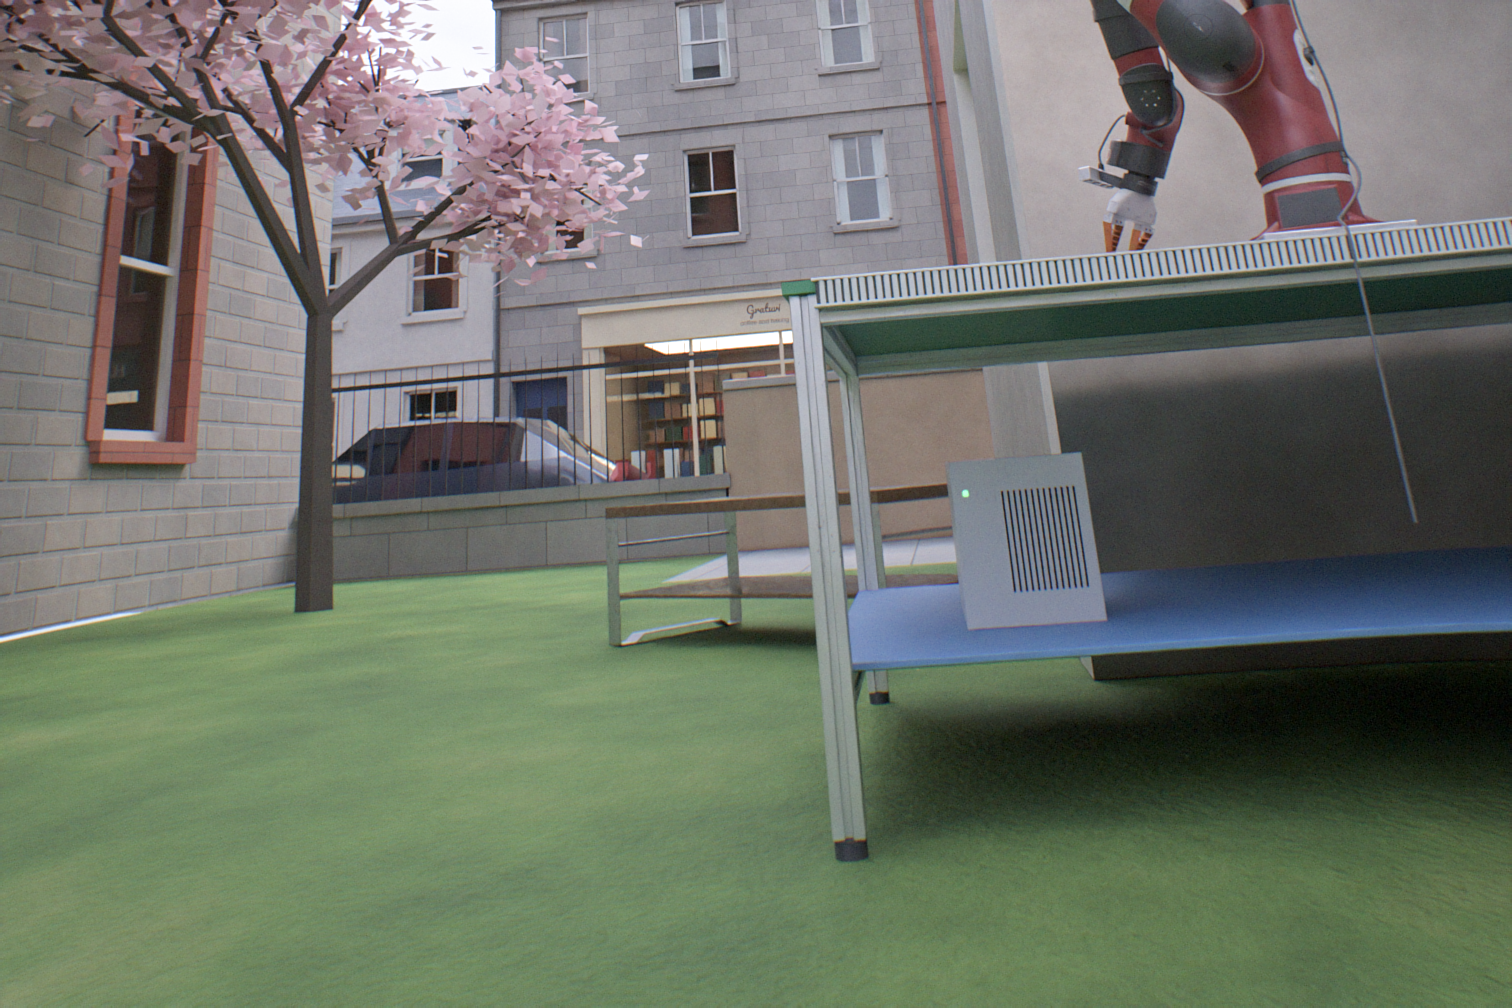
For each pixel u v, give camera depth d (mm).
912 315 1967
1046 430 3473
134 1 6955
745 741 2584
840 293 1950
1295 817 1792
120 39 7003
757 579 4567
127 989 1586
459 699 3417
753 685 3286
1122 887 1555
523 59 8770
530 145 8959
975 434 9503
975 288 1932
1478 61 3317
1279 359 3137
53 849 2258
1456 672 2750
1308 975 1318
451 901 1701
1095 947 1384
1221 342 3055
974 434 9504
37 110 7171
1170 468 3087
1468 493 2981
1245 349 3156
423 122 9095
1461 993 1310
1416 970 1343
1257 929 1419
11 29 7146
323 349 7530
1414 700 2494
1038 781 2078
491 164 8248
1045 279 1921
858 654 1934
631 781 2304
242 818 2270
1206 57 1987
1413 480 3006
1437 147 3257
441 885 1773
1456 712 2383
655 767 2405
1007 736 2437
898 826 1880
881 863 1711
